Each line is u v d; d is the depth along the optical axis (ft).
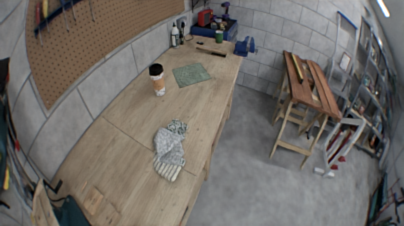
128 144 2.012
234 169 4.793
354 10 2.337
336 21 3.498
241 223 3.607
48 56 1.119
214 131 2.171
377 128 2.745
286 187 4.161
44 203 0.508
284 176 4.437
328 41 4.238
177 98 2.672
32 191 0.481
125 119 2.343
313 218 3.208
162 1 3.172
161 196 1.544
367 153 3.895
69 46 1.451
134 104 2.591
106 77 2.406
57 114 1.521
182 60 3.650
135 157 1.875
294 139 5.439
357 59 3.456
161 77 2.506
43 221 0.375
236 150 5.289
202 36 5.002
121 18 2.256
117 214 1.290
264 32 5.721
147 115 2.401
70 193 1.374
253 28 5.866
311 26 4.412
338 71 3.878
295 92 3.505
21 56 0.502
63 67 1.441
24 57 0.606
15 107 0.498
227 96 2.690
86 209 1.297
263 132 5.782
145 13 2.795
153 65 2.519
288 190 4.079
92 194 1.390
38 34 0.794
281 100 7.103
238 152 5.228
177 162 1.710
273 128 5.896
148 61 3.498
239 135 5.735
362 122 2.192
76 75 1.712
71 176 1.552
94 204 1.312
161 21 3.505
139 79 3.144
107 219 1.229
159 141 1.950
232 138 5.652
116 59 2.530
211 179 4.592
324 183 3.919
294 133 5.647
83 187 1.472
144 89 2.885
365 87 2.945
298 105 6.790
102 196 1.444
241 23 5.995
